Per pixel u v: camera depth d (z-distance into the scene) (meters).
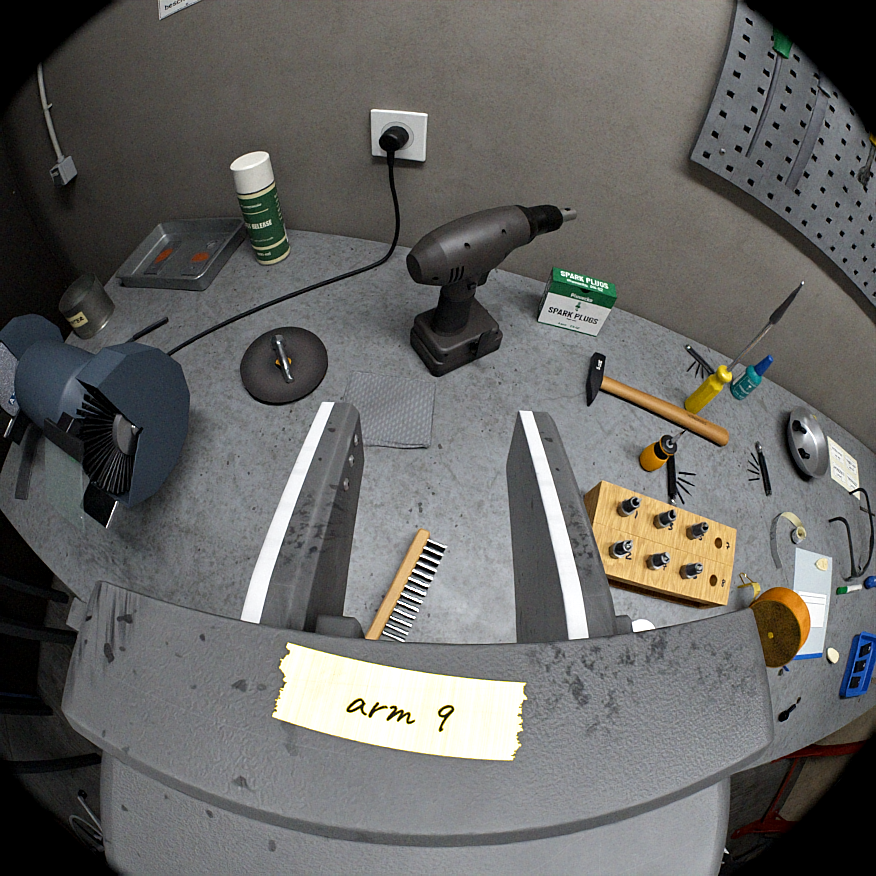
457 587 0.437
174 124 0.476
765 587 0.428
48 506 0.431
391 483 0.486
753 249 0.417
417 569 0.444
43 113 0.320
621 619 0.059
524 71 0.339
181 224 0.670
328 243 0.670
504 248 0.400
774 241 0.381
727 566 0.396
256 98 0.436
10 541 0.831
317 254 0.656
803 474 0.513
